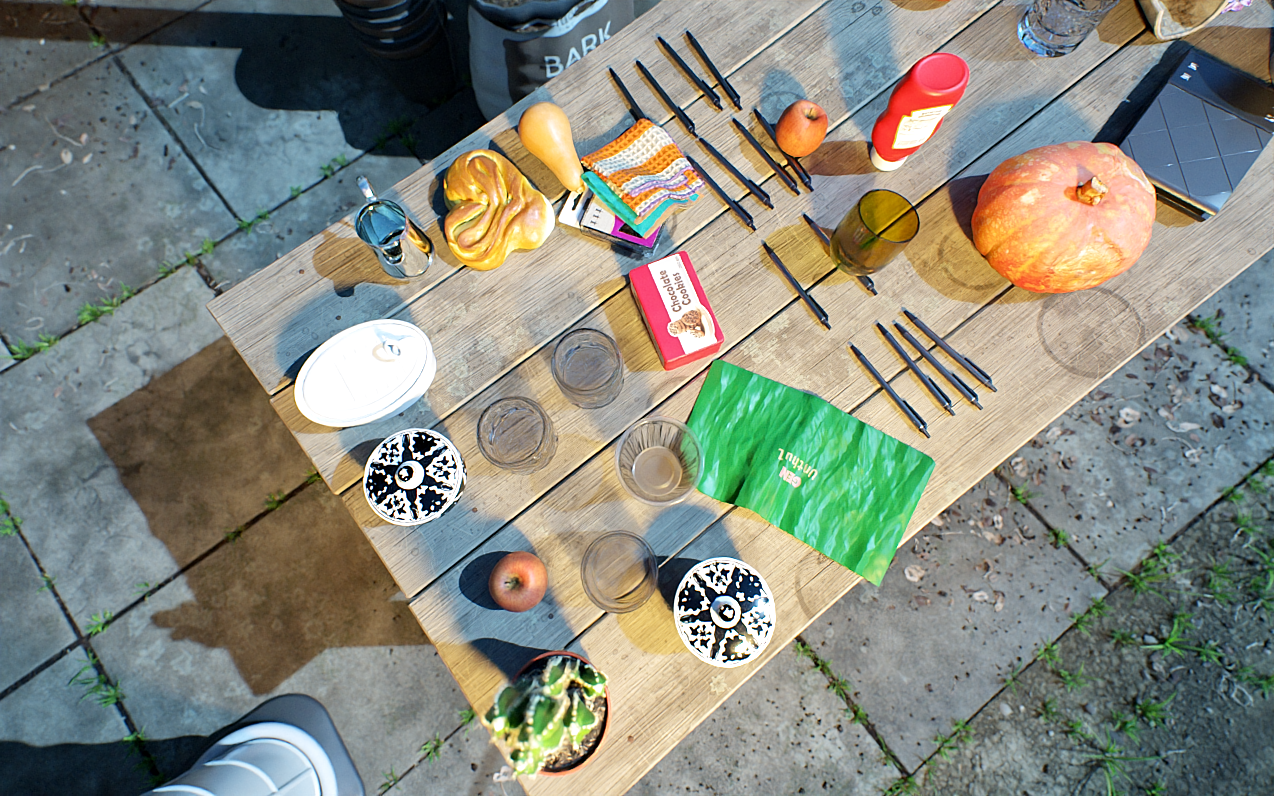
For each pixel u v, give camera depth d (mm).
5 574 1536
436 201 881
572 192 872
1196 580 1504
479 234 830
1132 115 894
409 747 1439
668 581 761
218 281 1697
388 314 846
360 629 1495
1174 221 859
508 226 827
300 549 1538
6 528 1554
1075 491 1547
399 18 1511
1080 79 926
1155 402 1595
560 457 797
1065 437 1577
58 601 1526
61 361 1652
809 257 856
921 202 894
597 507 782
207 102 1818
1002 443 795
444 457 726
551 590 761
